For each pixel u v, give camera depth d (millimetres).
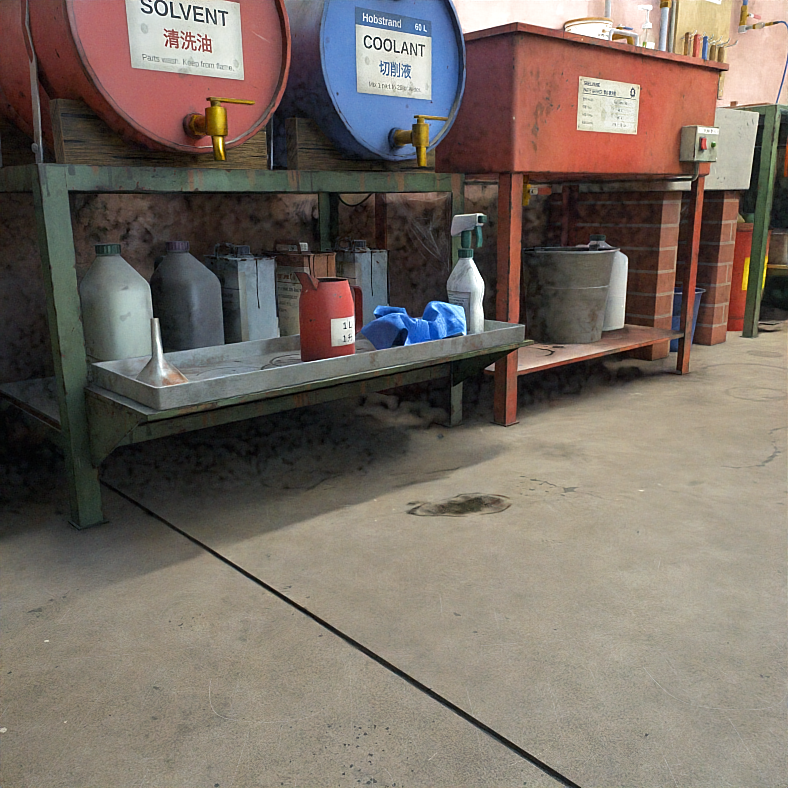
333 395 1676
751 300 3072
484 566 1200
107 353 1450
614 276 2462
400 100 1607
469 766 781
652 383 2367
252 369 1421
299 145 1557
